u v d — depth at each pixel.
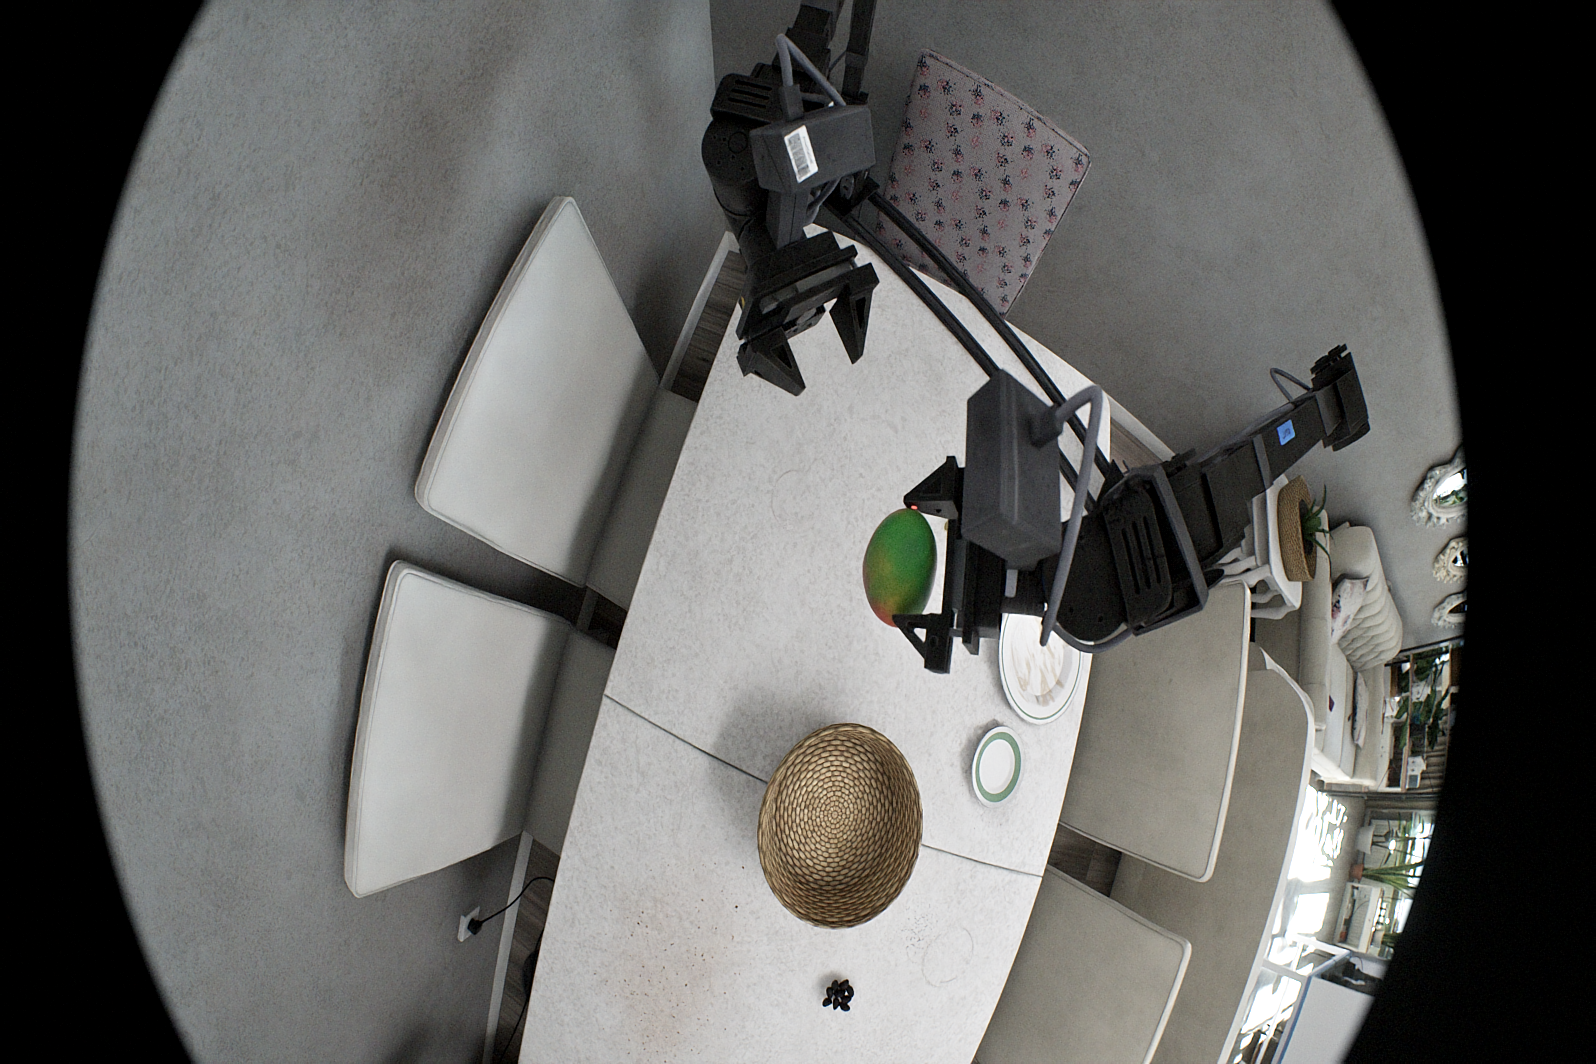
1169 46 0.446
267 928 0.234
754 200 0.283
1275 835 0.487
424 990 0.673
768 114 0.242
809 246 0.313
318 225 0.254
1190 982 0.581
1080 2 0.528
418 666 0.518
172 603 0.139
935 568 0.327
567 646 0.956
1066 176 0.719
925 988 0.566
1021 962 0.738
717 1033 0.551
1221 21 0.284
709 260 1.563
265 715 0.290
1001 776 0.630
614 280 0.985
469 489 0.569
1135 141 0.713
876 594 0.347
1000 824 0.619
